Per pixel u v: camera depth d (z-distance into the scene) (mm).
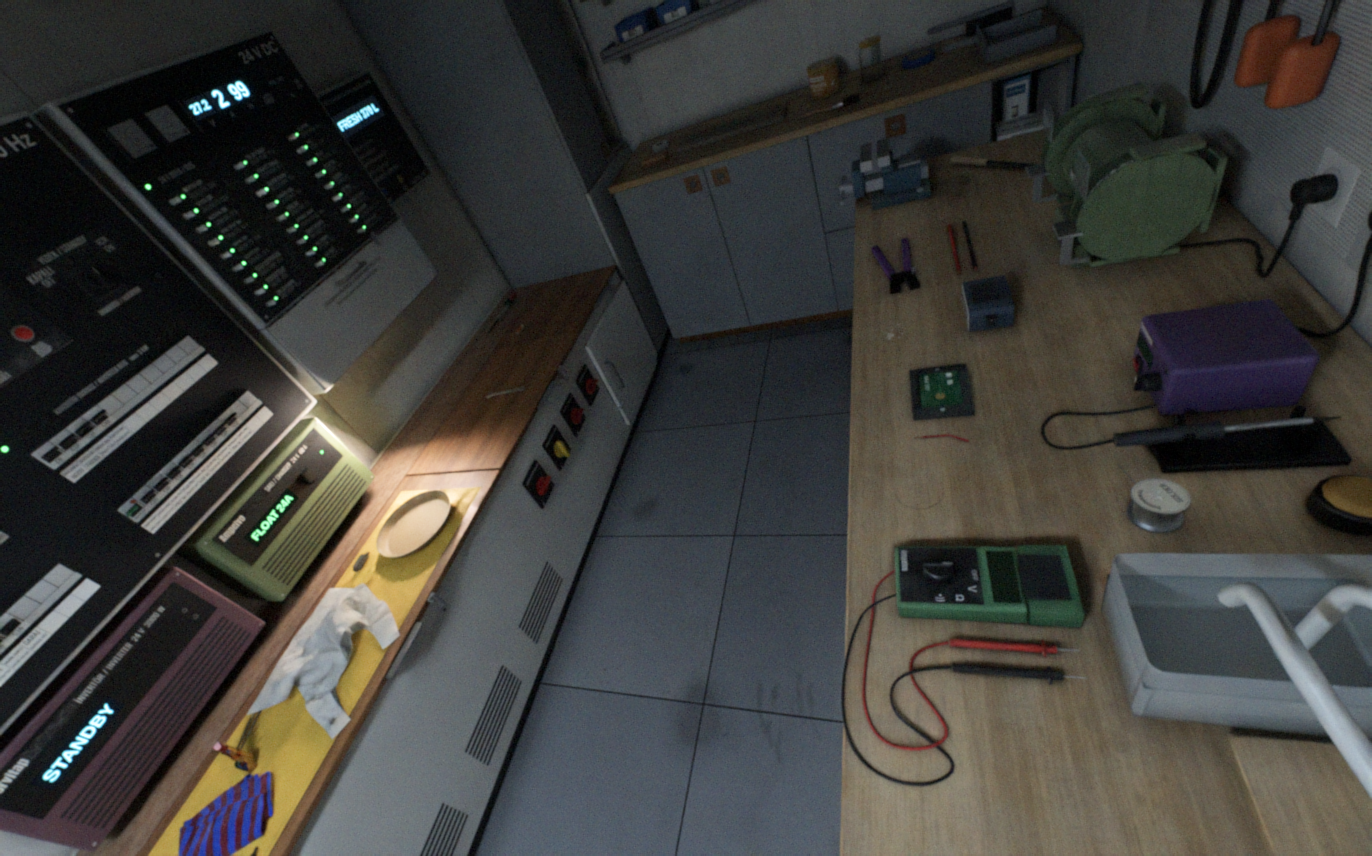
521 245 2641
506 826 1574
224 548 1442
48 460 1133
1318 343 773
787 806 1369
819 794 1363
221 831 1118
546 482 1891
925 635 688
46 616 1117
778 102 2409
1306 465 664
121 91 1296
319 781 1161
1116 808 521
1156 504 662
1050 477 775
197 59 1445
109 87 1280
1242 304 760
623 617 1925
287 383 1586
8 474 1088
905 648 686
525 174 2381
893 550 782
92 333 1216
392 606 1456
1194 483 701
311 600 1596
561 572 1983
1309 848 452
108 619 1206
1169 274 958
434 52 2119
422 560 1543
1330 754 484
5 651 1066
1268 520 643
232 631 1442
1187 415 767
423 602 1426
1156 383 764
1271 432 699
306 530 1635
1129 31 1396
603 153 2525
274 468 1569
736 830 1372
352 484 1779
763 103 2480
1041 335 964
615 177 2616
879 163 1413
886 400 987
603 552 2169
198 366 1389
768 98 2500
